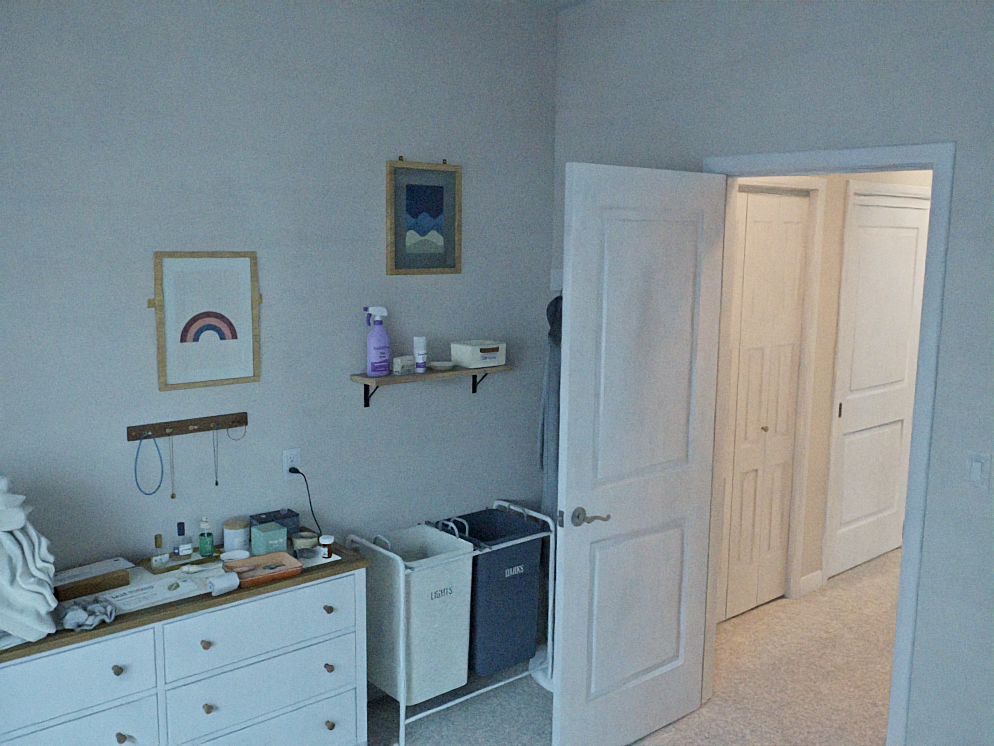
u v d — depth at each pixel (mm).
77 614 2439
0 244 2585
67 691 2413
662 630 3347
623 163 3632
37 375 2689
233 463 3126
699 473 3373
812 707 3604
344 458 3414
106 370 2815
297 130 3132
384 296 3443
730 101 3236
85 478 2813
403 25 3354
